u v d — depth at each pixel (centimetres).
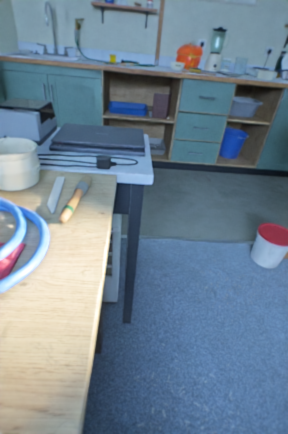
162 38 244.3
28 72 200.7
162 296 126.0
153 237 164.0
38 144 76.9
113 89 267.9
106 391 89.6
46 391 24.3
